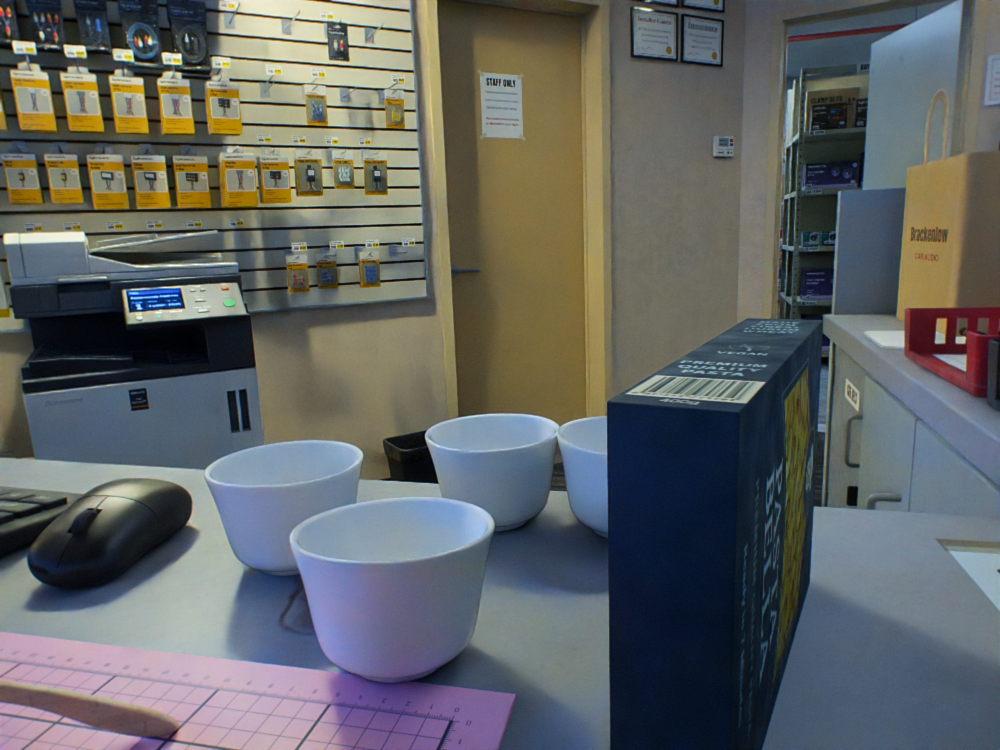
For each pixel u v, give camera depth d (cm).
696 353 25.9
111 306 204.2
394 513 34.1
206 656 31.9
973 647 30.3
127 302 200.0
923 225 118.2
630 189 353.4
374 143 286.8
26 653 32.2
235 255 268.1
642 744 20.7
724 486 18.0
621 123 344.8
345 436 302.1
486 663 30.5
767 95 373.6
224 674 30.0
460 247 328.8
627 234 356.9
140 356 221.0
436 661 28.1
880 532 41.8
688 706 19.7
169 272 210.4
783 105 378.5
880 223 136.5
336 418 299.0
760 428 20.2
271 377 283.4
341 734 26.0
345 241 287.3
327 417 297.0
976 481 62.5
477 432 48.6
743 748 21.2
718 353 25.7
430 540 33.8
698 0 354.5
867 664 29.4
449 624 27.9
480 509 32.2
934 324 93.5
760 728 24.1
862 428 106.5
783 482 25.1
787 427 25.1
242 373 214.8
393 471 299.4
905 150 388.1
